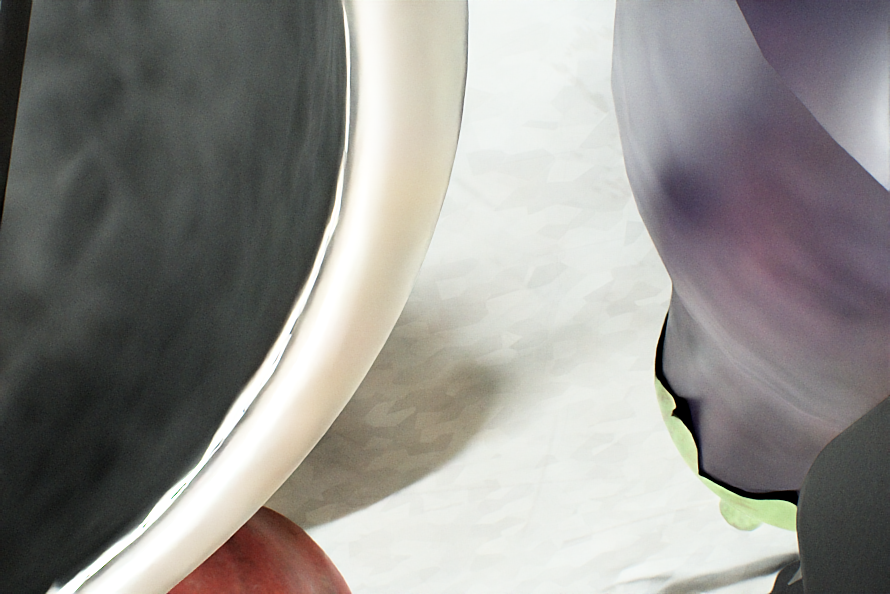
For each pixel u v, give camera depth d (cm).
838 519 15.4
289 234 21.5
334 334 21.0
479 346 48.8
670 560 61.5
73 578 24.5
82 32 25.5
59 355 26.2
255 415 22.1
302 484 51.8
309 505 52.8
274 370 21.7
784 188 26.8
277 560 46.1
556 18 39.9
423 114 18.5
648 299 49.2
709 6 26.4
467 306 47.3
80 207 26.0
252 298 22.4
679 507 58.7
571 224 45.7
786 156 26.3
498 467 53.9
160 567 23.9
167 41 24.4
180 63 24.3
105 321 25.7
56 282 26.3
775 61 25.4
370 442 51.1
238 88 23.4
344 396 22.0
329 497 52.7
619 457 55.3
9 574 25.3
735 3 25.7
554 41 40.4
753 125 26.5
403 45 17.6
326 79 20.3
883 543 14.9
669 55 27.8
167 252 24.8
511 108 41.8
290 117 22.1
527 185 44.1
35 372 26.4
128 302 25.4
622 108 31.7
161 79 24.6
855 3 24.1
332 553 55.2
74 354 26.0
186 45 24.1
